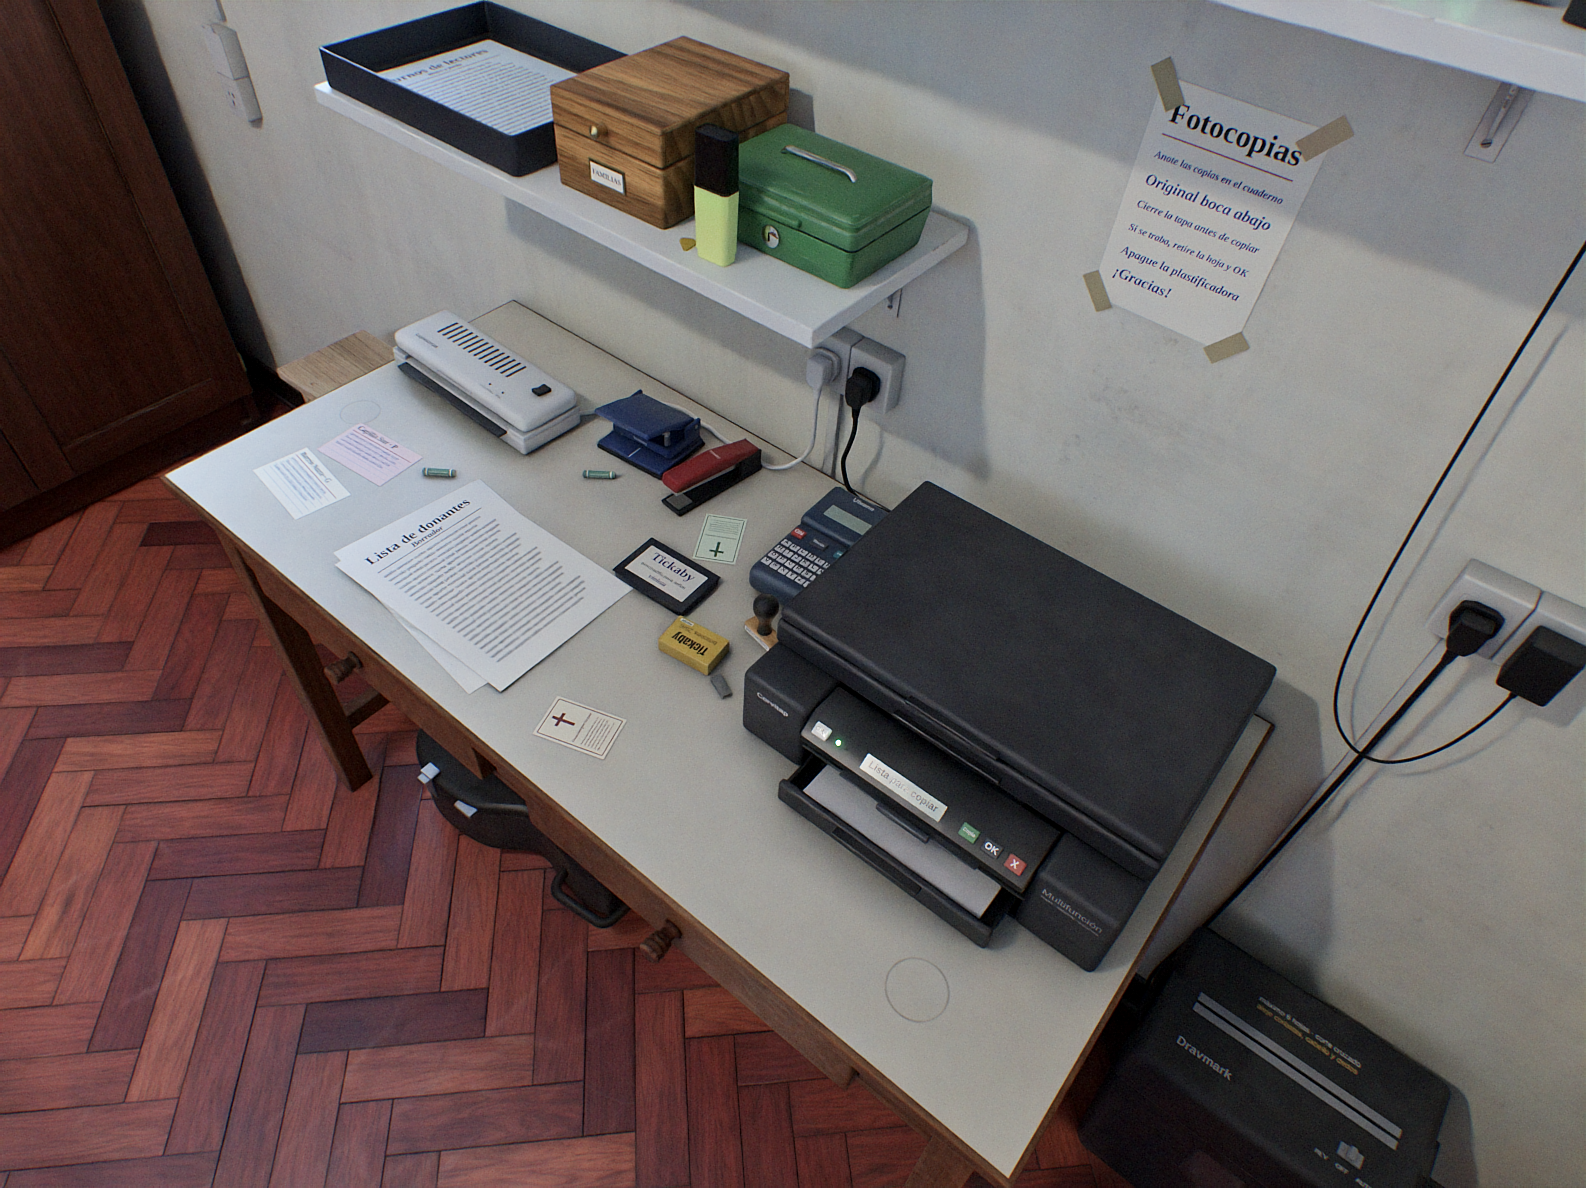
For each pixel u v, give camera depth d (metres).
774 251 0.981
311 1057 1.542
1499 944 1.136
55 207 1.946
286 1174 1.435
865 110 1.061
